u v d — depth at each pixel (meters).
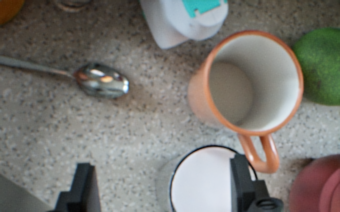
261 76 0.597
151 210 0.606
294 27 0.638
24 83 0.564
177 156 0.610
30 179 0.570
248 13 0.623
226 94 0.615
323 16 0.647
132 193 0.599
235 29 0.620
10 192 1.420
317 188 0.595
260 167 0.578
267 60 0.570
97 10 0.579
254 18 0.625
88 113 0.582
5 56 0.554
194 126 0.613
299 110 0.645
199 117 0.596
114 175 0.593
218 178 0.527
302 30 0.641
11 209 1.423
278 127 0.537
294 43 0.639
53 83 0.571
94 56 0.581
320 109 0.652
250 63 0.594
